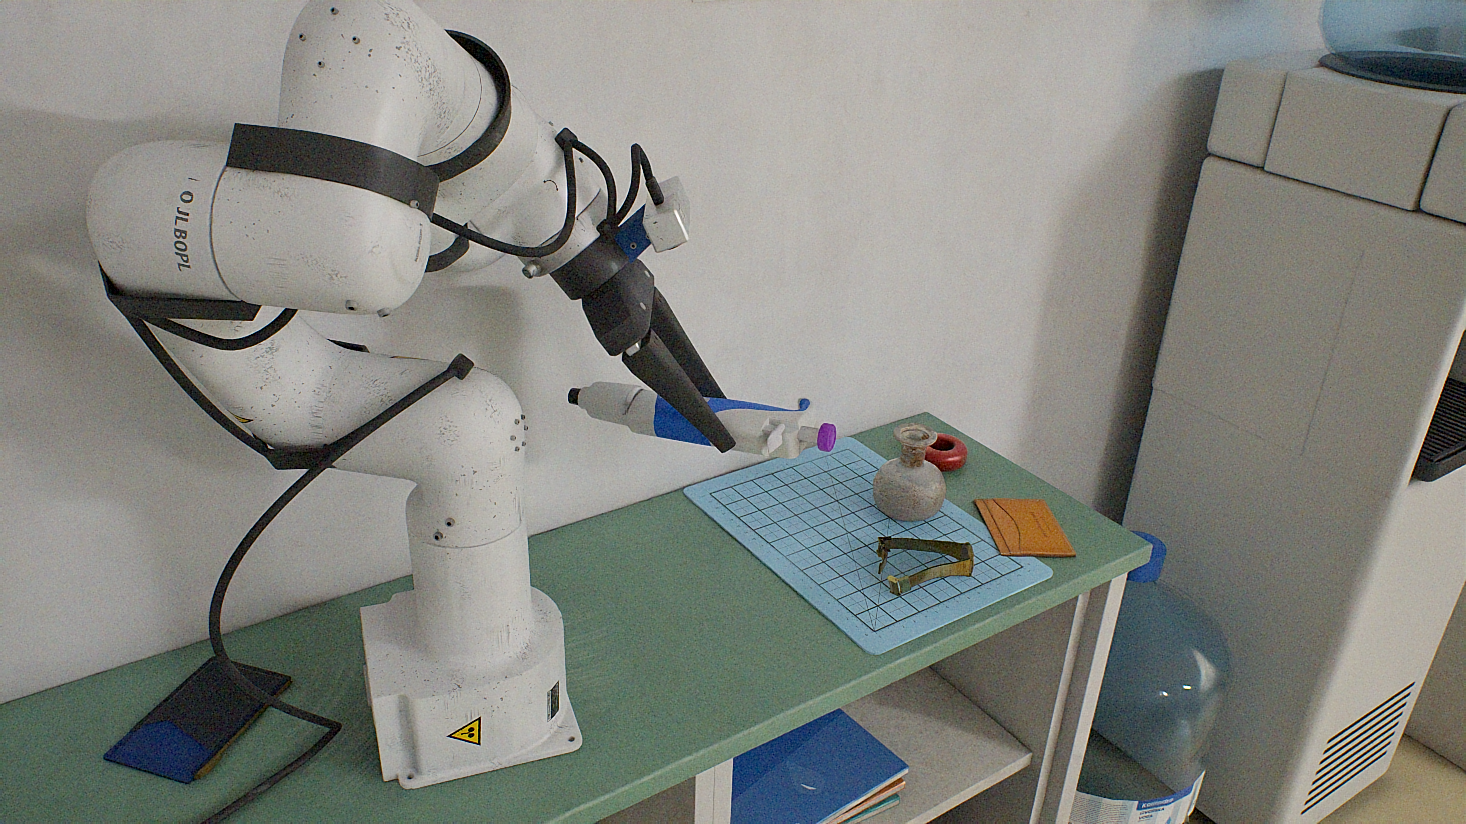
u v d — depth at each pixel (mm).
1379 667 1426
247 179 535
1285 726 1418
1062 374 1440
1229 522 1416
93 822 747
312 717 781
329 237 525
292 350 698
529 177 756
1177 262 1483
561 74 892
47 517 809
